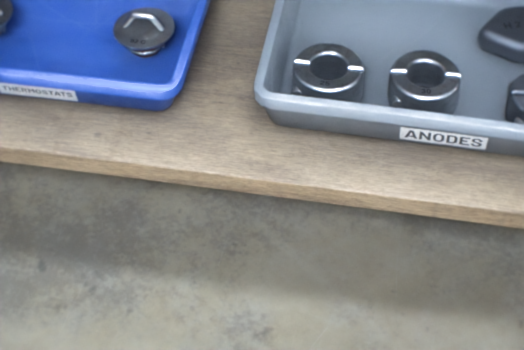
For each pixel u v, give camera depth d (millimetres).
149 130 922
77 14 1011
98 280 1072
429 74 931
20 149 912
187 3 1018
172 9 1013
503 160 897
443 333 1030
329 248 1094
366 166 894
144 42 948
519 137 863
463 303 1051
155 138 916
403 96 901
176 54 975
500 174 888
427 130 884
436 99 894
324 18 1002
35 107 941
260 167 895
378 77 954
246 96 945
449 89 898
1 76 913
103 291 1064
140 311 1050
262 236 1104
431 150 905
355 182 884
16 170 1162
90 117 932
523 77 906
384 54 972
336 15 1005
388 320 1040
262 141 913
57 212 1126
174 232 1108
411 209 883
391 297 1056
